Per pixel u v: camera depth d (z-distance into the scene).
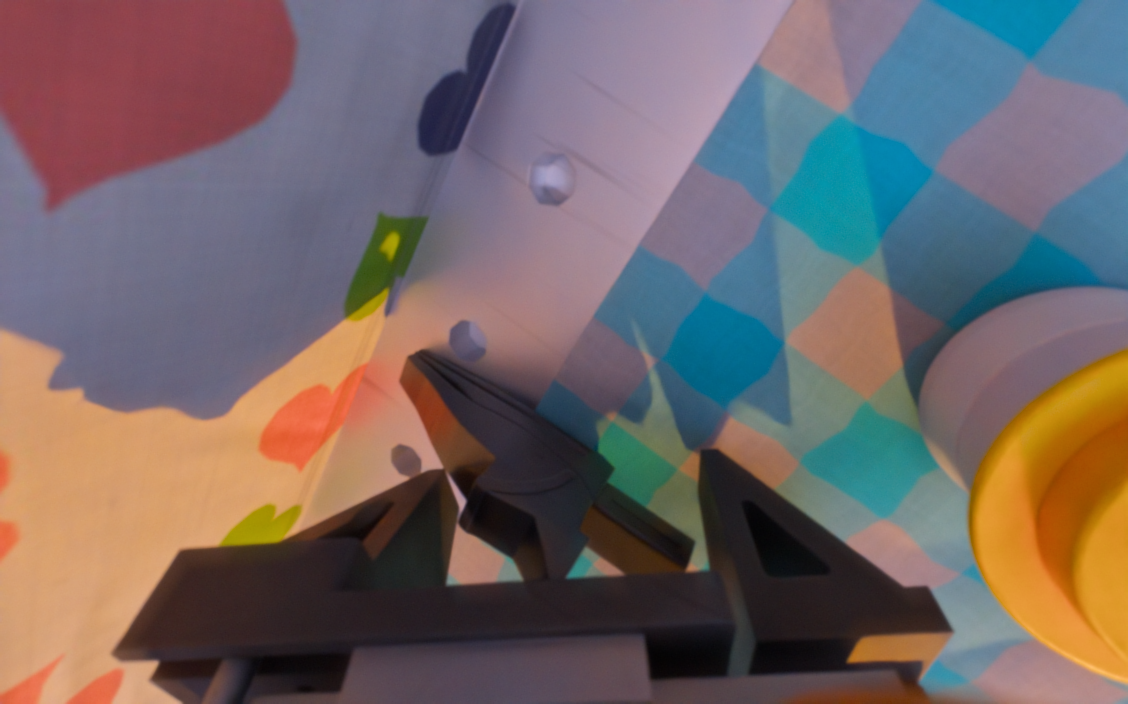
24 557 0.092
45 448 0.082
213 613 0.075
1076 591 0.065
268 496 0.161
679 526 0.142
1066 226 0.096
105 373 0.083
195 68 0.067
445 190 0.137
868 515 0.124
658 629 0.067
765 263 0.115
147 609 0.077
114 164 0.066
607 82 0.116
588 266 0.130
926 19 0.094
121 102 0.062
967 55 0.093
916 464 0.117
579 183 0.125
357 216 0.114
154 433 0.101
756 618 0.090
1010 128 0.094
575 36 0.115
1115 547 0.061
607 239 0.126
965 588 0.121
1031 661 0.121
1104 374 0.064
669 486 0.140
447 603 0.072
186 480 0.119
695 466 0.135
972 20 0.092
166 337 0.089
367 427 0.173
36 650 0.110
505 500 0.111
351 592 0.075
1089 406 0.065
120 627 0.134
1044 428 0.068
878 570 0.094
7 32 0.050
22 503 0.085
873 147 0.102
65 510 0.094
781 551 0.107
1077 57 0.088
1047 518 0.069
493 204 0.134
